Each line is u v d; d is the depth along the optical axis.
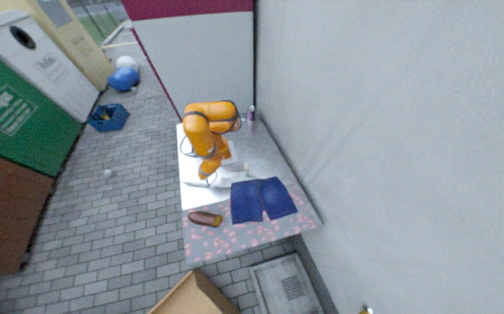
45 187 1.611
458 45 0.197
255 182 0.799
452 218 0.262
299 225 0.694
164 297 1.054
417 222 0.326
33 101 1.691
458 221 0.254
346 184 0.519
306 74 0.548
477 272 0.239
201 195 0.789
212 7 0.675
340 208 0.588
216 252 0.632
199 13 0.682
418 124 0.278
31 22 1.828
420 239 0.327
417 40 0.238
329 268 0.822
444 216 0.274
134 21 0.646
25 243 1.287
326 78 0.464
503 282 0.207
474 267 0.242
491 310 0.224
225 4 0.677
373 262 0.488
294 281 1.191
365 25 0.308
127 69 3.049
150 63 0.811
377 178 0.397
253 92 1.237
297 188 0.807
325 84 0.476
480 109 0.197
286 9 0.532
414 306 0.373
